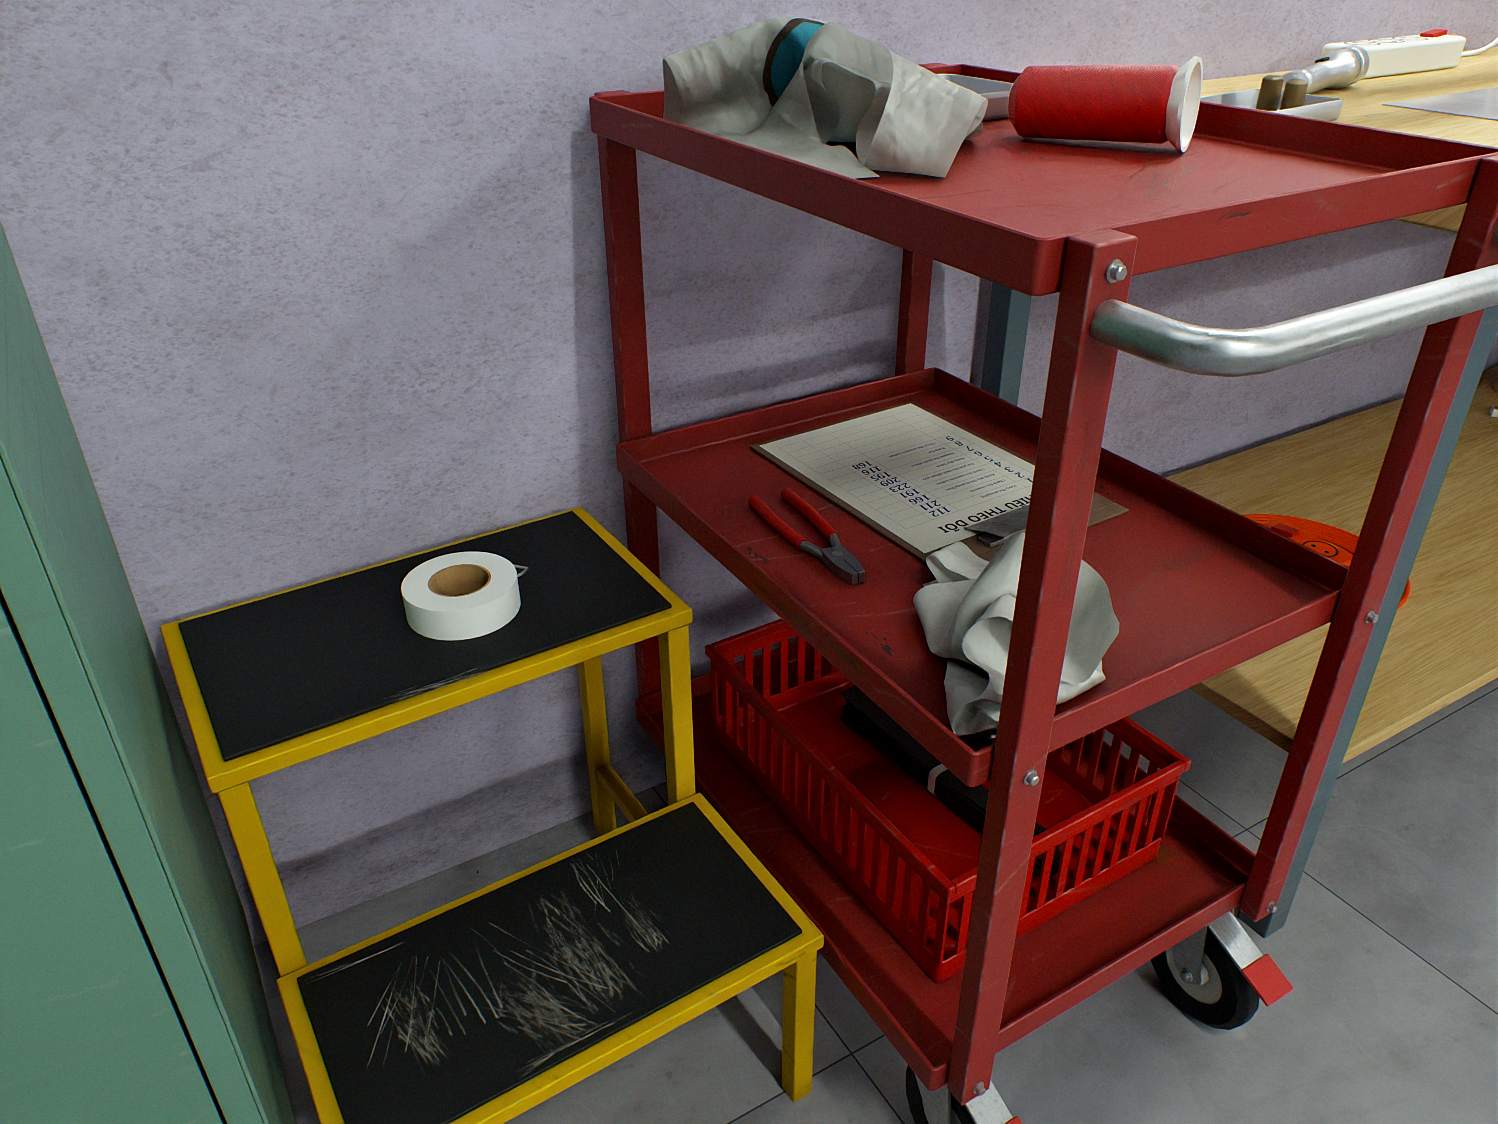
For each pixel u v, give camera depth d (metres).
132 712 0.654
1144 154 0.844
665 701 1.035
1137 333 0.523
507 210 0.995
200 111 0.840
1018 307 1.299
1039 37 1.215
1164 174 0.781
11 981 0.579
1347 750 1.123
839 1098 1.052
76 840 0.563
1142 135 0.838
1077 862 1.015
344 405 0.997
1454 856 1.315
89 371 0.879
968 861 1.094
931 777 1.162
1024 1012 0.948
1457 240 0.720
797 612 0.862
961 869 1.085
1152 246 0.576
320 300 0.946
